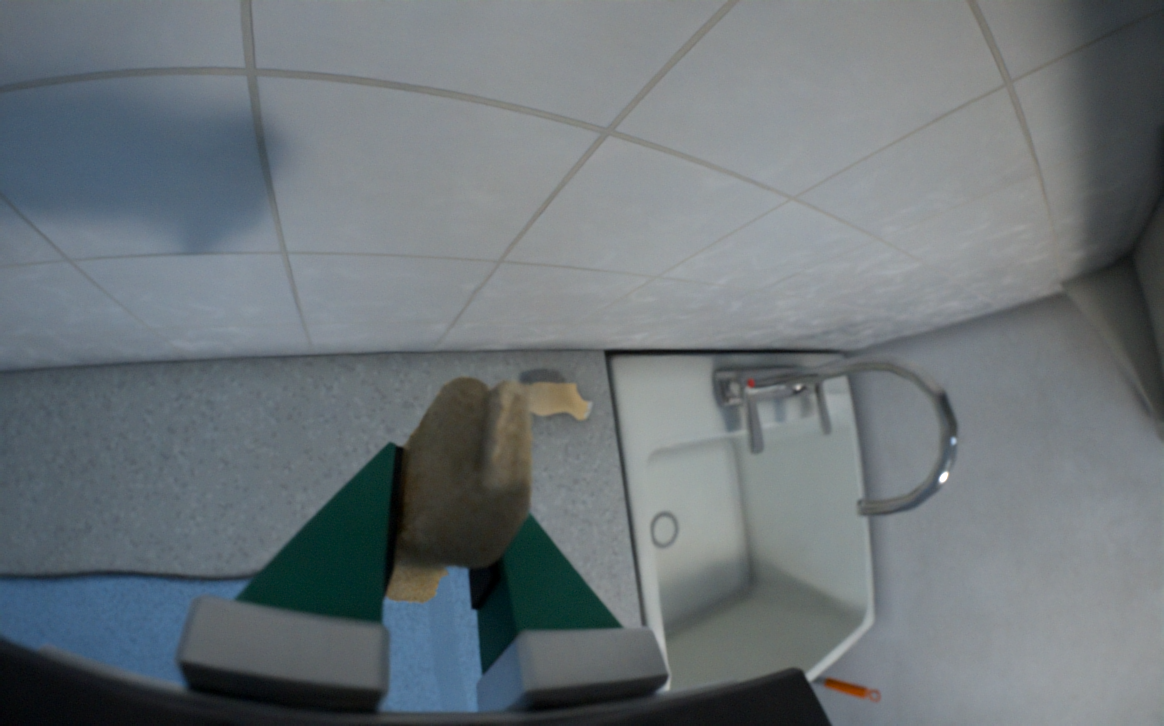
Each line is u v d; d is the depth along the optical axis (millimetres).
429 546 65
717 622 874
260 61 77
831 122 133
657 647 71
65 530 201
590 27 91
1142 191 151
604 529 454
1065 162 140
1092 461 434
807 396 727
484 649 76
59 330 167
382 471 83
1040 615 478
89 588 200
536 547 85
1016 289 421
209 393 290
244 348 288
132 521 237
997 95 106
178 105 78
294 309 238
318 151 116
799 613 839
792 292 357
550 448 441
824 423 670
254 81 82
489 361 425
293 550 58
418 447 85
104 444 234
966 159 151
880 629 754
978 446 610
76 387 226
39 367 205
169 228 127
